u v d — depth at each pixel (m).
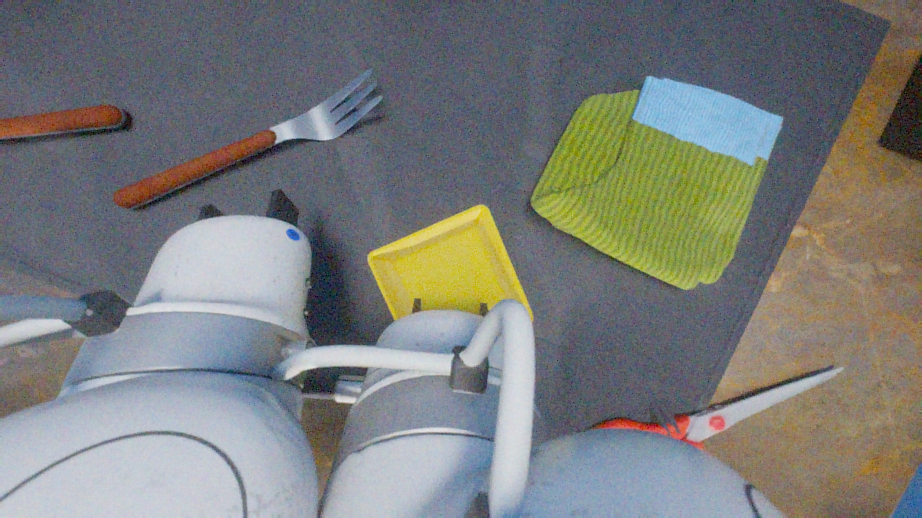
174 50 0.227
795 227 0.230
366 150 0.230
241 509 0.063
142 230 0.238
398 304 0.223
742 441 0.243
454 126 0.227
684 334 0.237
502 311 0.073
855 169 0.226
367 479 0.084
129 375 0.100
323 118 0.226
